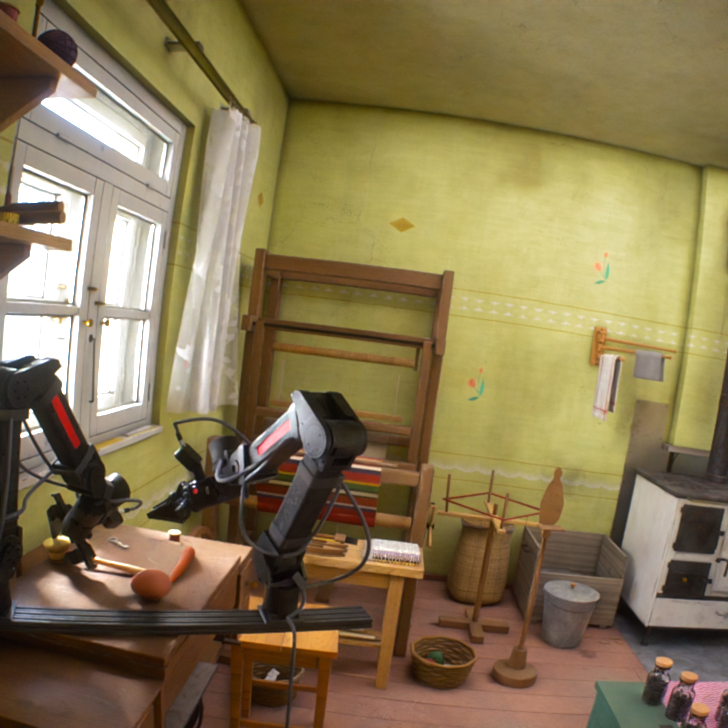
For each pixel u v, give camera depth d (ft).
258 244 10.272
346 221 10.846
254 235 9.914
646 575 9.857
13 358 3.048
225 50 6.798
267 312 10.731
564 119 9.711
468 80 8.783
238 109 6.880
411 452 9.495
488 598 10.717
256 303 9.386
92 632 3.149
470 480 11.485
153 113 5.535
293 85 9.813
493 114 10.096
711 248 10.438
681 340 10.974
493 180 10.656
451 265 10.913
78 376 5.085
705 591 9.389
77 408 5.144
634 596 10.197
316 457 3.158
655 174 10.519
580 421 11.262
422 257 10.907
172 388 7.258
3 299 3.792
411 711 7.266
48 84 2.832
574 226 10.732
